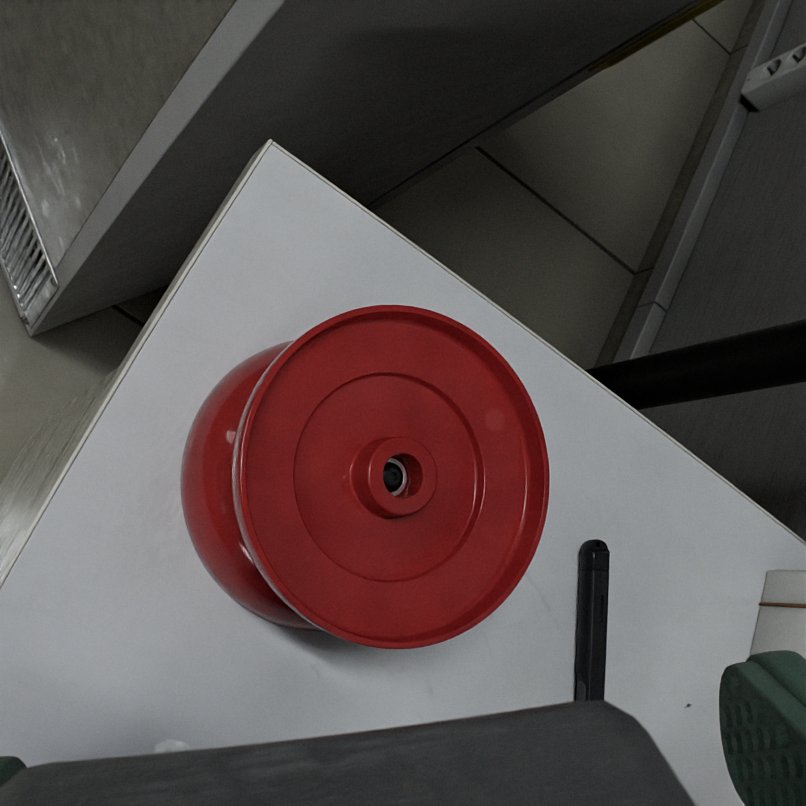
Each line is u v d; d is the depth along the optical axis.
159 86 0.558
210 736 0.364
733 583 0.472
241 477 0.308
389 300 0.411
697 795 0.453
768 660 0.136
